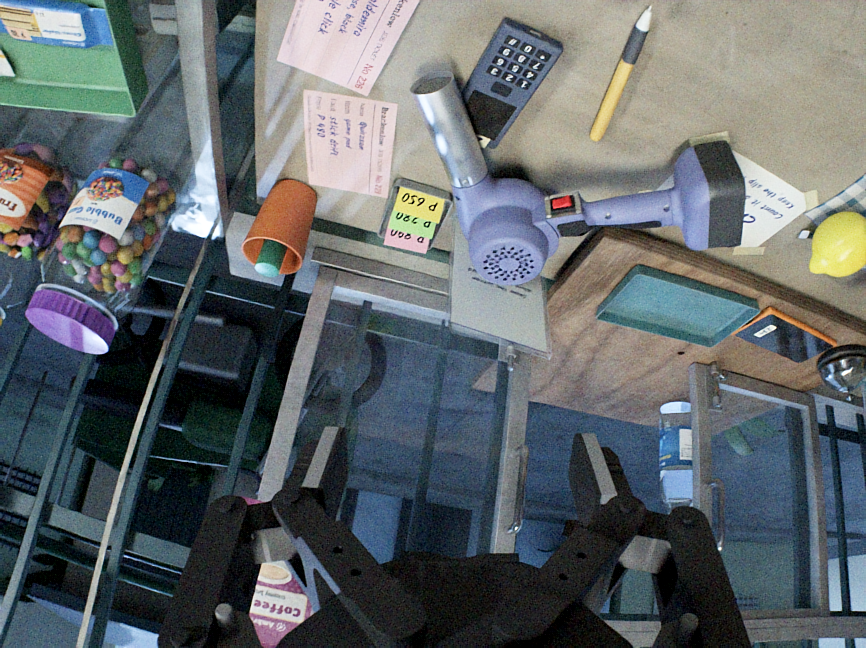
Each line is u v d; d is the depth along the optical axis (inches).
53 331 16.23
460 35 14.88
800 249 20.23
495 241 17.82
